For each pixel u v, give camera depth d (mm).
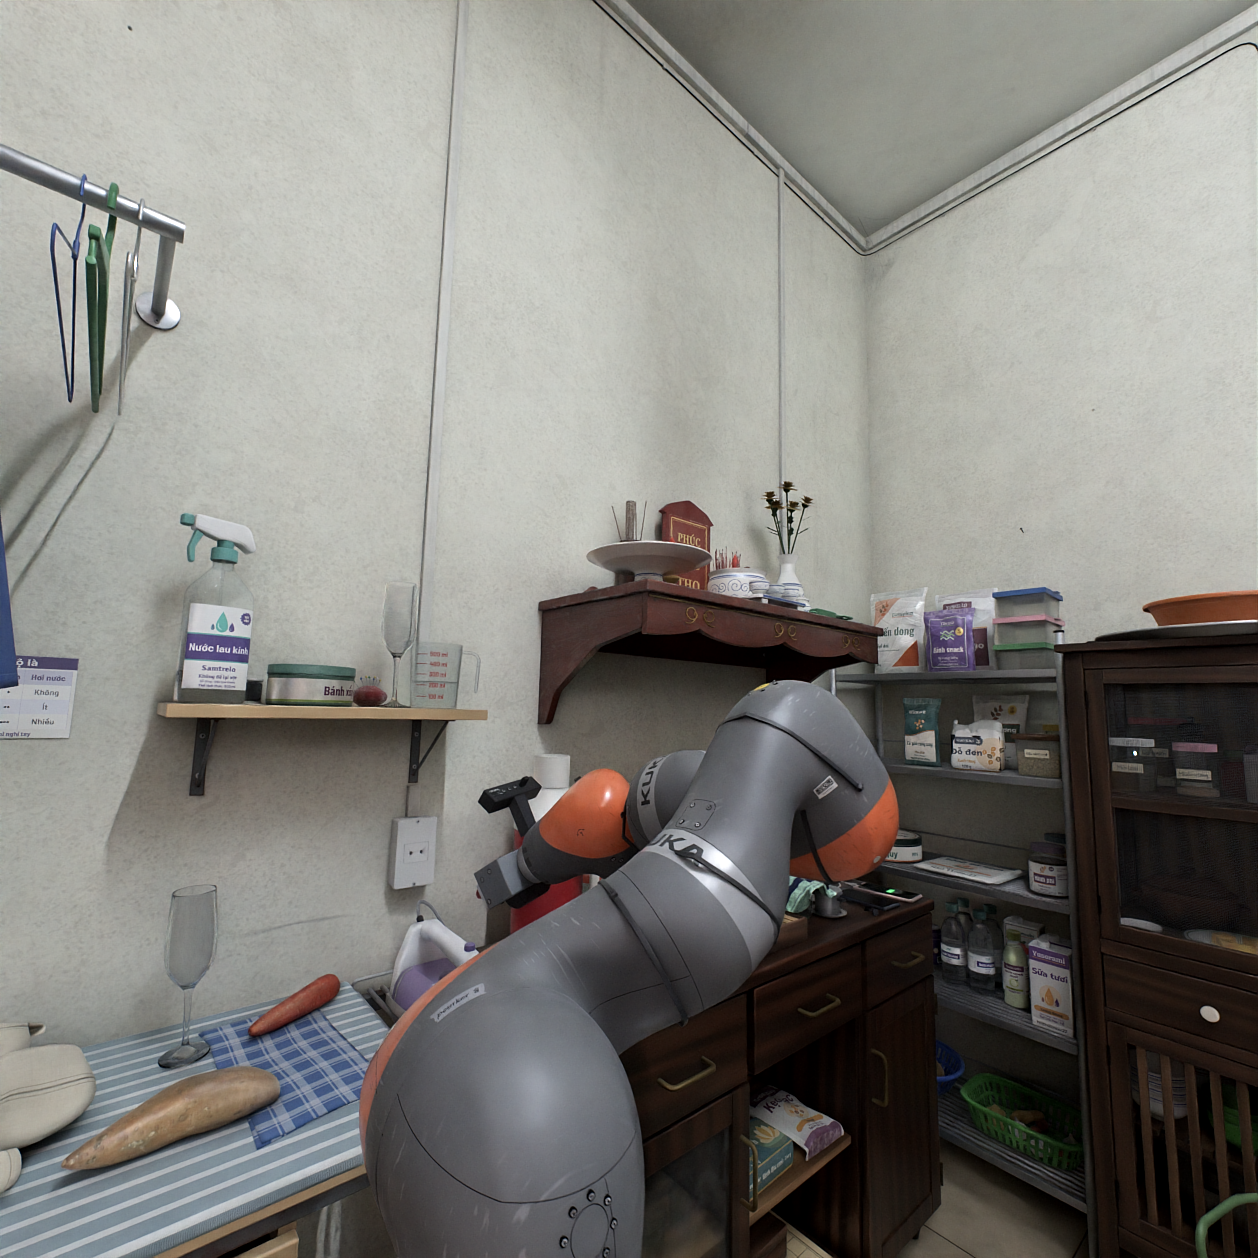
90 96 942
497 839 1292
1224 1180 1234
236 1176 623
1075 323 1961
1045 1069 1838
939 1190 1543
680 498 1732
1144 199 1853
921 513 2283
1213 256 1720
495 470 1353
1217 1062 1254
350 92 1205
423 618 1209
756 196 2086
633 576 1494
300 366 1109
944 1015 2063
